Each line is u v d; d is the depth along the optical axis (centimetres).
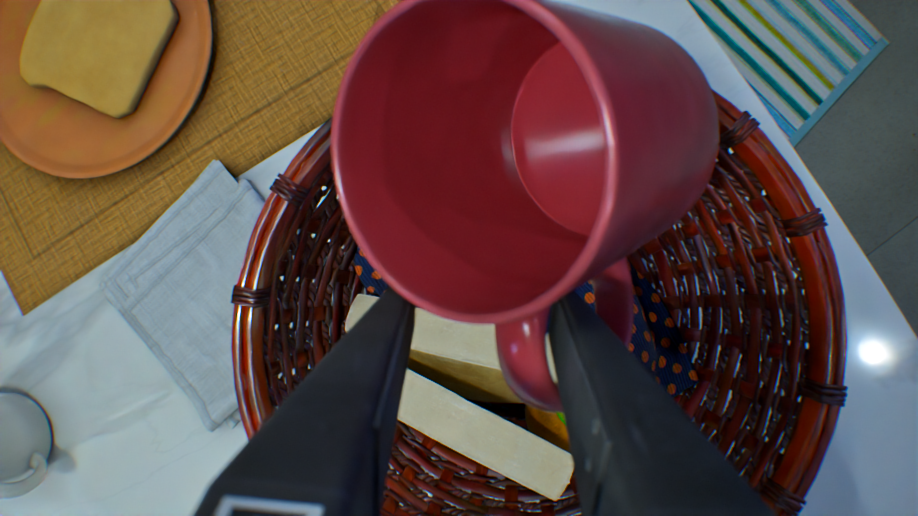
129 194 46.2
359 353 13.4
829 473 43.1
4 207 46.8
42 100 45.8
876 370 43.1
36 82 44.4
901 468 42.8
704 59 44.2
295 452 9.9
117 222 46.2
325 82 45.5
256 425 29.9
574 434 13.8
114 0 43.8
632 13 44.6
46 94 45.8
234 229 45.0
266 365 33.0
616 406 11.9
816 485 43.2
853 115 131.7
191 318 45.1
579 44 12.3
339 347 13.6
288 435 10.4
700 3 133.8
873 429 43.0
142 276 45.6
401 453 40.3
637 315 38.5
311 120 45.6
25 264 46.6
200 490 45.7
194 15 45.2
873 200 131.1
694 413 38.5
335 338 40.0
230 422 44.7
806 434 28.9
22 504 46.5
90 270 46.4
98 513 46.1
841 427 43.1
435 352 36.8
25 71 44.5
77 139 45.5
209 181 45.4
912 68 131.1
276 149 45.7
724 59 44.2
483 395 40.6
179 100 45.1
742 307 36.3
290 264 34.7
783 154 43.8
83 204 46.4
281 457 9.8
